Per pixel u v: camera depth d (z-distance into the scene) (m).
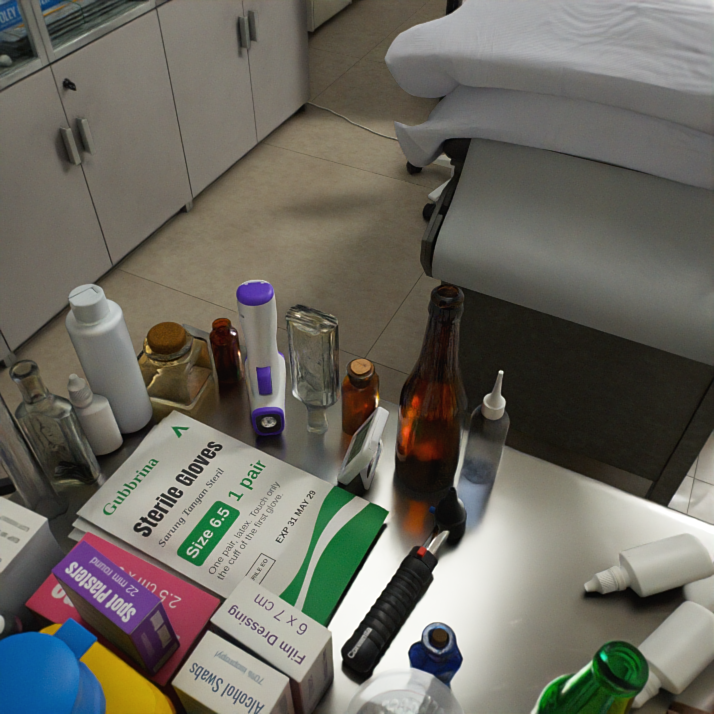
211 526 0.629
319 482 0.665
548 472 0.685
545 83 1.017
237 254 2.335
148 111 2.117
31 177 1.807
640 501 0.664
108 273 2.266
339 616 0.585
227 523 0.631
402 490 0.671
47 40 1.715
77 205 1.983
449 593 0.599
